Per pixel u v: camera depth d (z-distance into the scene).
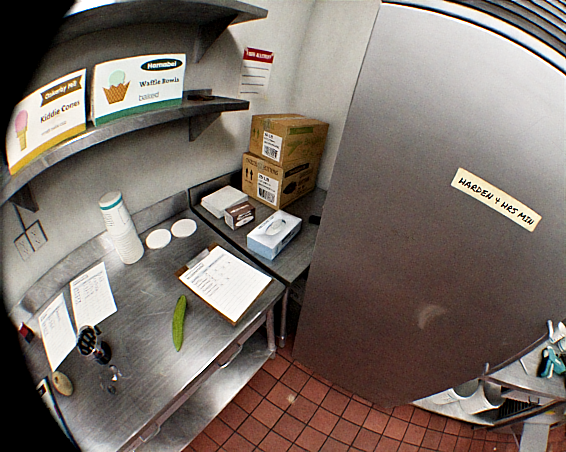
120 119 0.294
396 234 0.437
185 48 0.471
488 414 0.826
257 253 0.797
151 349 0.368
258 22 0.651
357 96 0.344
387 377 0.748
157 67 0.320
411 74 0.284
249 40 0.691
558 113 0.185
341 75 0.992
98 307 0.346
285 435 0.795
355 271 0.540
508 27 0.161
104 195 0.412
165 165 0.692
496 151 0.275
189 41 0.463
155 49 0.366
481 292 0.394
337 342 0.770
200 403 0.655
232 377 0.847
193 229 0.782
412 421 0.982
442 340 0.509
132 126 0.319
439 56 0.247
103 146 0.383
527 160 0.252
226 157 1.003
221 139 0.913
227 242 0.796
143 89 0.322
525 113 0.221
